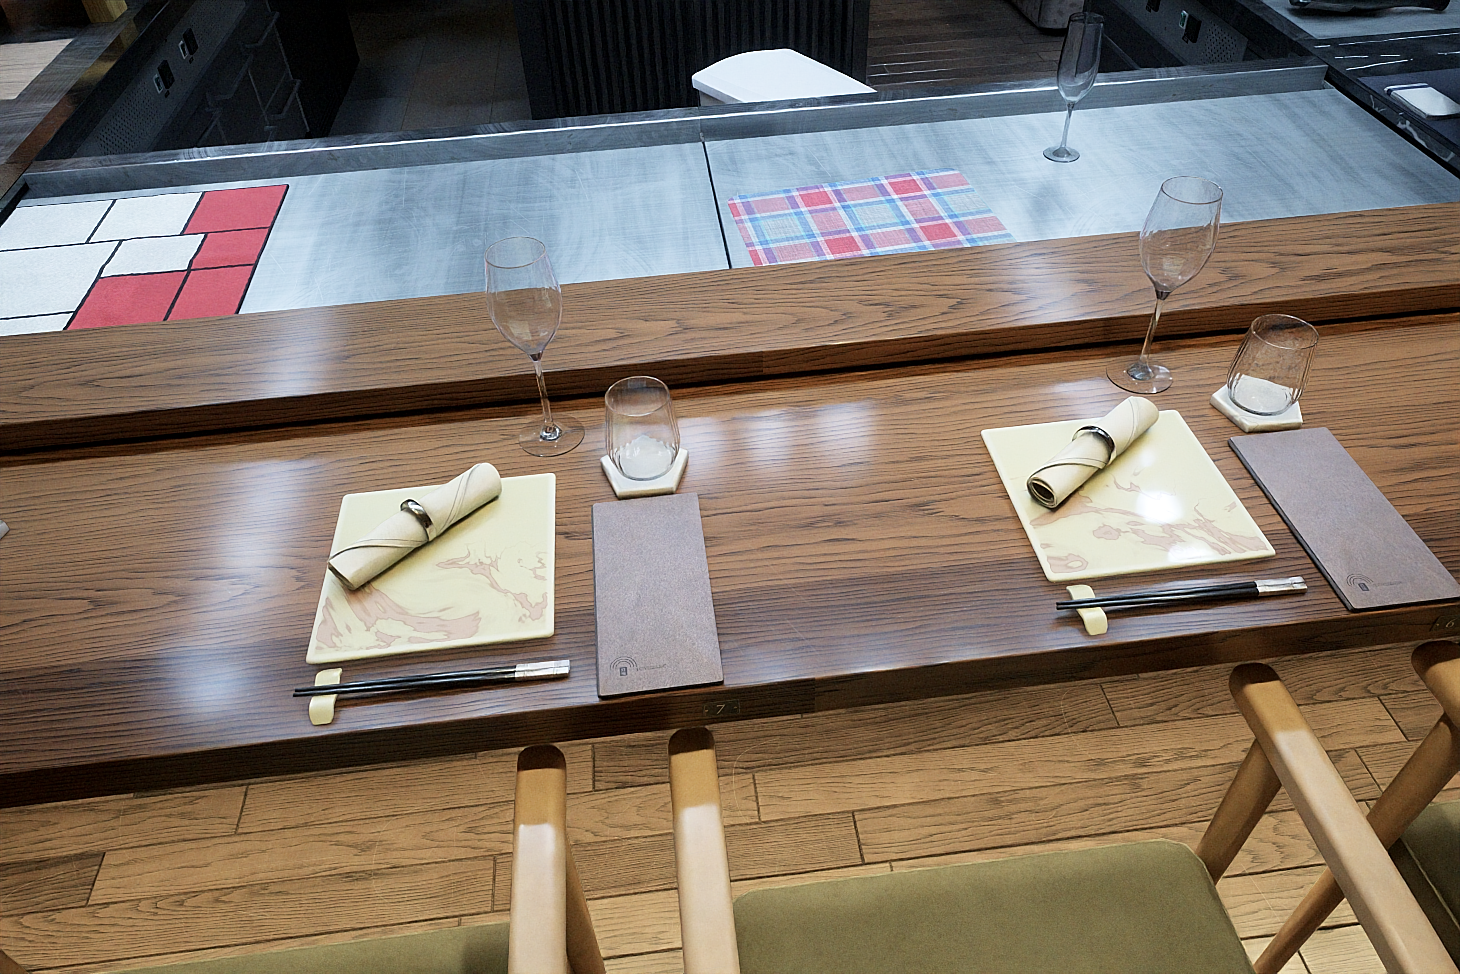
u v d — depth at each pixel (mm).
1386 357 1179
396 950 1038
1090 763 1667
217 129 2588
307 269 1514
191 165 1746
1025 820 1598
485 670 888
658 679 878
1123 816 1597
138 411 1115
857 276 1261
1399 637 940
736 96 2119
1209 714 1725
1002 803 1620
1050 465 997
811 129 1829
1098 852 1090
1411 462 1050
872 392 1166
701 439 1116
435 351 1177
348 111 3677
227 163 1751
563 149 1802
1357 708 1724
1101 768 1659
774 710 905
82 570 1006
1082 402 1139
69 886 1575
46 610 969
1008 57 3823
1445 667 970
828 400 1158
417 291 1459
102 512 1066
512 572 966
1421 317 1233
